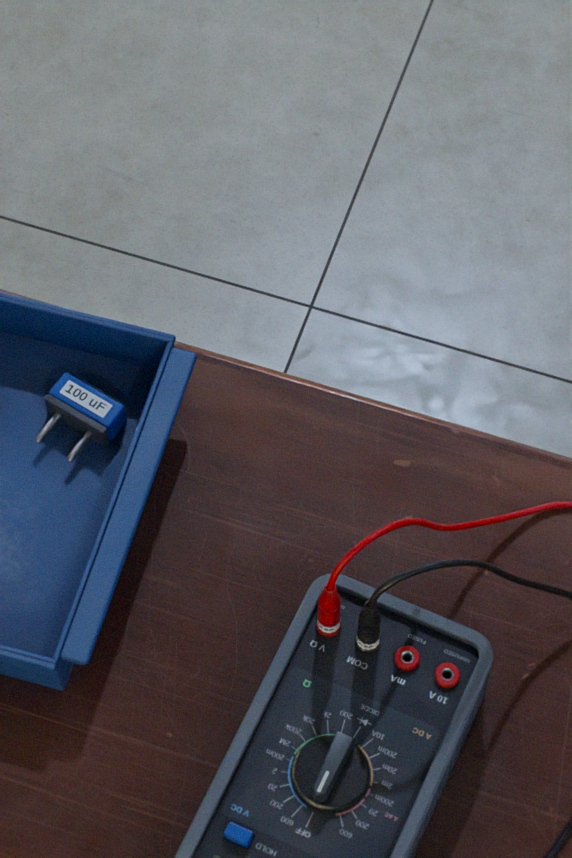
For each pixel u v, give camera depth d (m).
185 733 0.869
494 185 2.092
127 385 0.950
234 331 2.006
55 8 2.211
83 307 2.020
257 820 0.811
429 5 2.210
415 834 0.805
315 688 0.839
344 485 0.928
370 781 0.819
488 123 2.131
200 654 0.887
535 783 0.858
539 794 0.855
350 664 0.844
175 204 2.082
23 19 2.203
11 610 0.894
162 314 2.016
